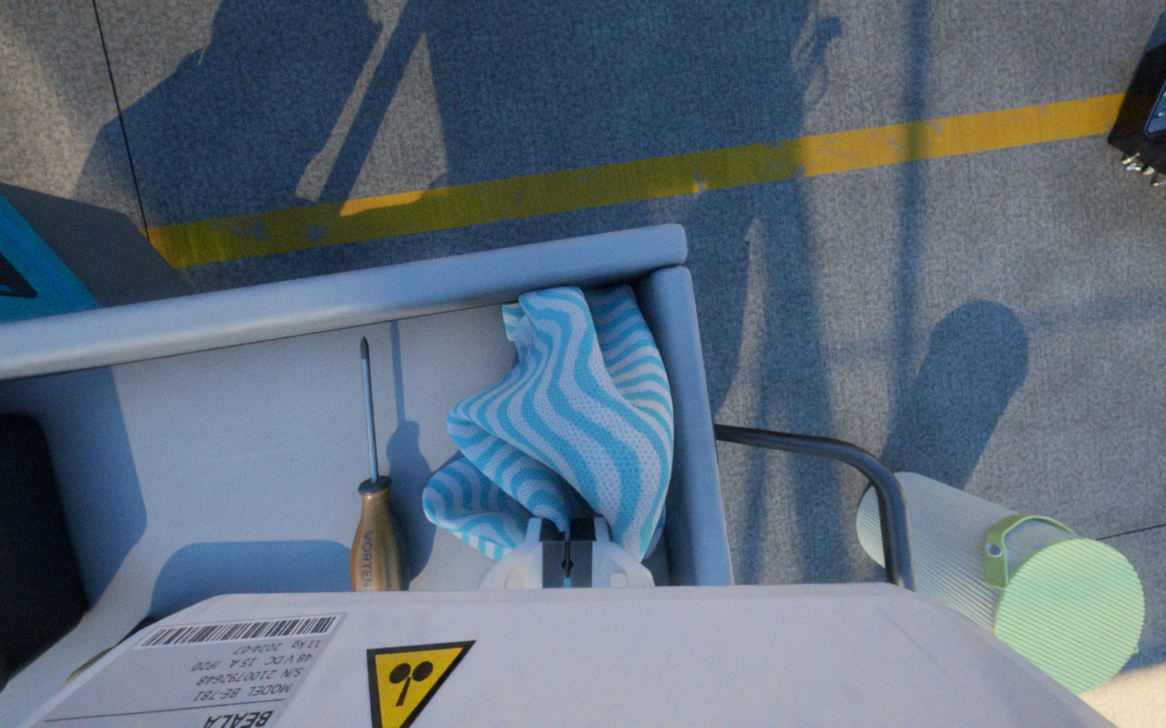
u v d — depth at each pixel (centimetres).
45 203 73.7
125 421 22.6
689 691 6.7
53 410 22.2
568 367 13.6
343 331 23.2
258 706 6.3
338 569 24.0
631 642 7.6
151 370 22.5
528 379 15.8
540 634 7.8
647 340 18.0
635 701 6.5
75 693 6.4
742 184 99.2
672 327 17.6
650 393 14.6
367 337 23.3
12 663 19.3
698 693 6.7
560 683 6.8
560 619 8.2
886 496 14.6
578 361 13.5
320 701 6.4
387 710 6.3
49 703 6.3
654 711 6.4
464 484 23.8
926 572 85.4
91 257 74.4
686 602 8.7
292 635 7.6
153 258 87.1
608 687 6.7
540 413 13.0
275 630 7.8
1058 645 71.8
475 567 24.6
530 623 8.1
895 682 6.9
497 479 16.0
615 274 17.8
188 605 23.4
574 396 12.6
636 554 12.7
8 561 19.7
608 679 6.9
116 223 84.8
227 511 23.3
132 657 7.1
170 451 22.8
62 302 62.3
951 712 6.4
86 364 19.4
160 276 85.5
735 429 19.3
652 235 17.3
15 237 62.3
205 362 22.7
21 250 62.4
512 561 11.2
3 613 19.2
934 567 83.6
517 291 18.1
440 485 23.4
